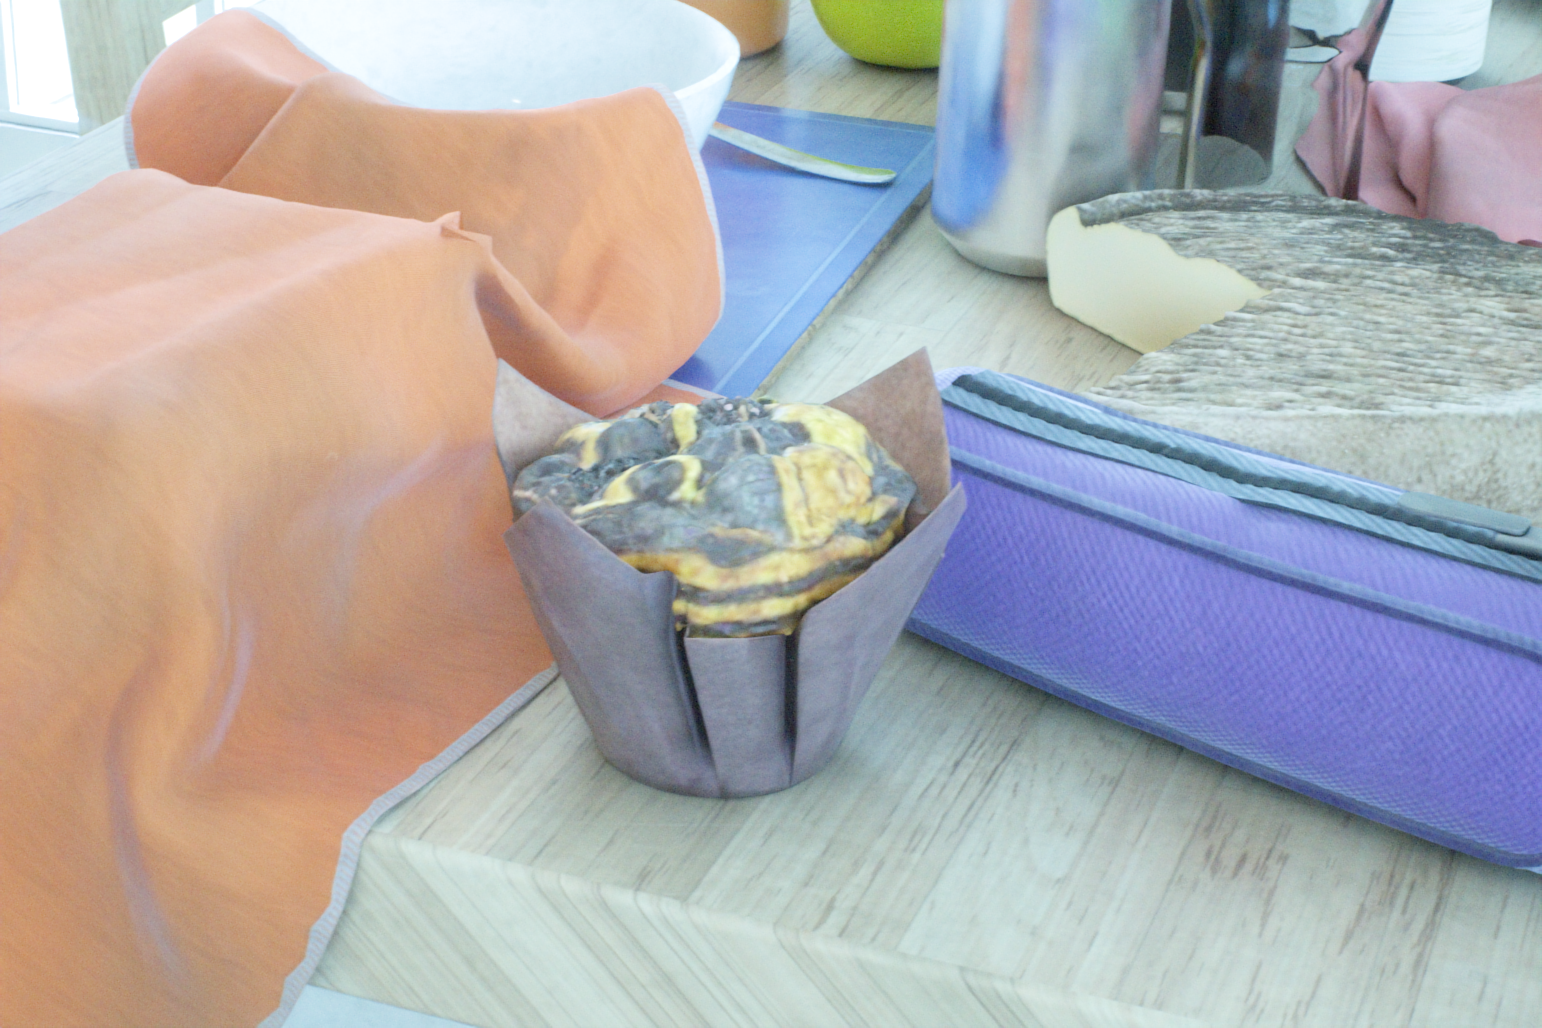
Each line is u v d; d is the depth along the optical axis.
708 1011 0.571
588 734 0.624
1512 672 0.562
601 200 0.774
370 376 0.644
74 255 0.674
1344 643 0.580
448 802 0.597
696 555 0.567
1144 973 0.550
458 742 0.617
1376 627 0.578
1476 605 0.571
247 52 0.823
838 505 0.578
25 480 0.598
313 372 0.628
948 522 0.573
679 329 0.764
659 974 0.572
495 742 0.620
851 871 0.579
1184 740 0.616
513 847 0.583
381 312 0.652
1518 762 0.563
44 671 0.597
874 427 0.633
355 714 0.626
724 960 0.565
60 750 0.605
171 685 0.594
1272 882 0.580
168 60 0.830
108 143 0.966
